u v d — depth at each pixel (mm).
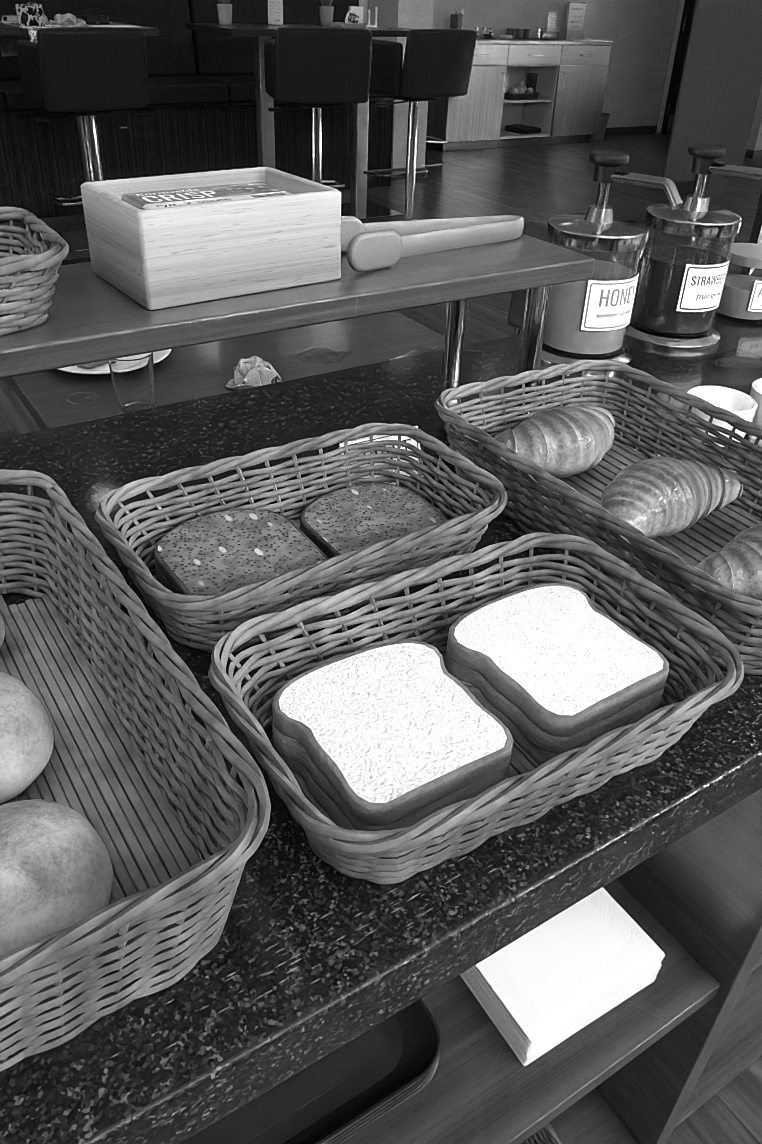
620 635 512
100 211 658
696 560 654
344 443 696
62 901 355
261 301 667
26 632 554
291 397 890
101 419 832
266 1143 682
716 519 706
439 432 833
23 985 301
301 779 460
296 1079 724
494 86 7774
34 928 345
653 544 548
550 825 447
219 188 705
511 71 8284
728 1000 838
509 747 433
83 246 4724
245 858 331
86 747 474
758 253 1120
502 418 780
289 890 410
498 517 704
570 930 825
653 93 9375
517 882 418
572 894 444
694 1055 898
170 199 664
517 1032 758
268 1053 354
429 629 579
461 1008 804
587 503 591
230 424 832
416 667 482
